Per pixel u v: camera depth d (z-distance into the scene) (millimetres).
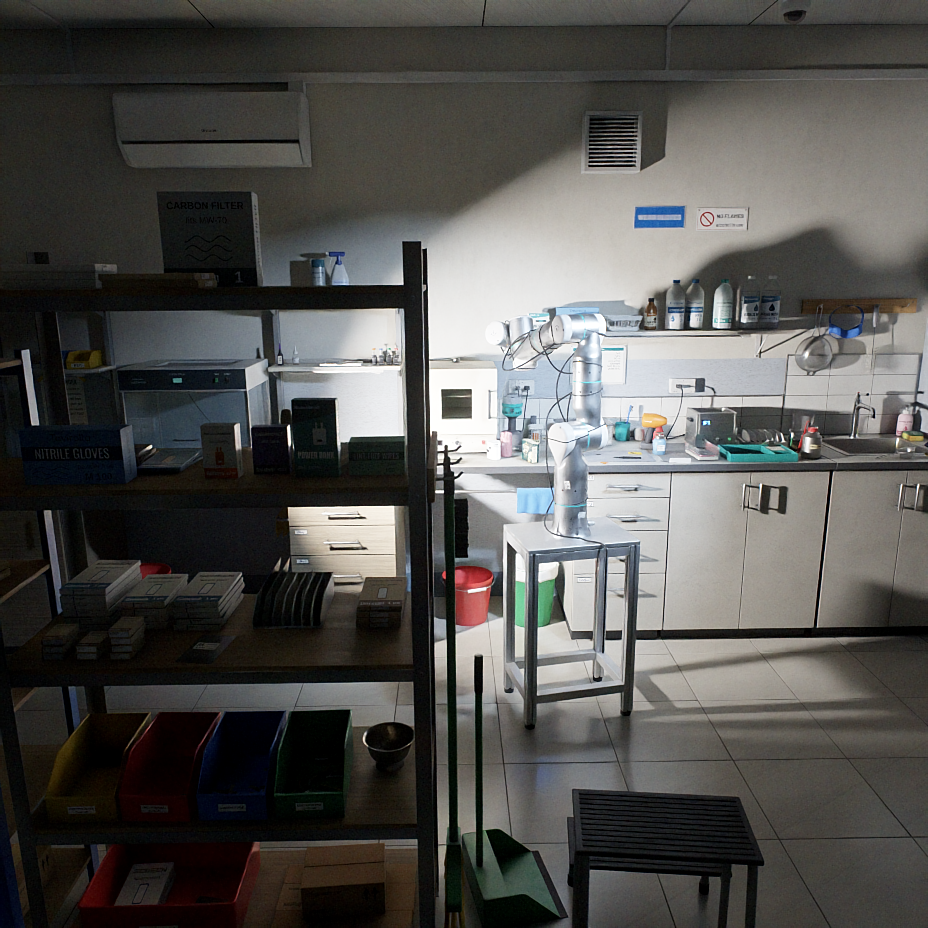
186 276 1474
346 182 3719
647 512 3507
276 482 1584
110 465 1576
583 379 2849
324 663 1642
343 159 3695
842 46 3608
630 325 3742
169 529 4112
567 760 2787
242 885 1920
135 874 2035
